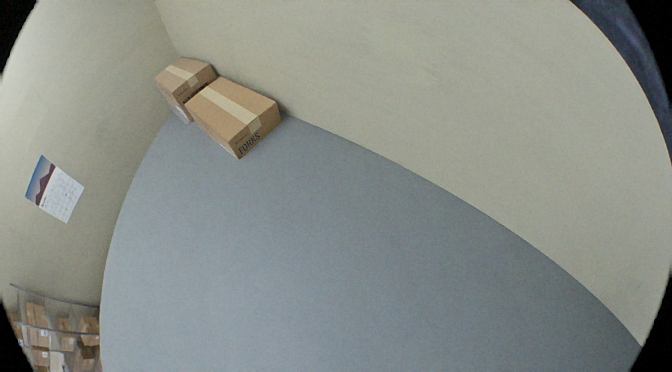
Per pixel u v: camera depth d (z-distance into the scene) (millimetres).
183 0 455
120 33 483
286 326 378
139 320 366
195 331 368
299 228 500
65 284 499
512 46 161
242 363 328
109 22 358
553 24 82
